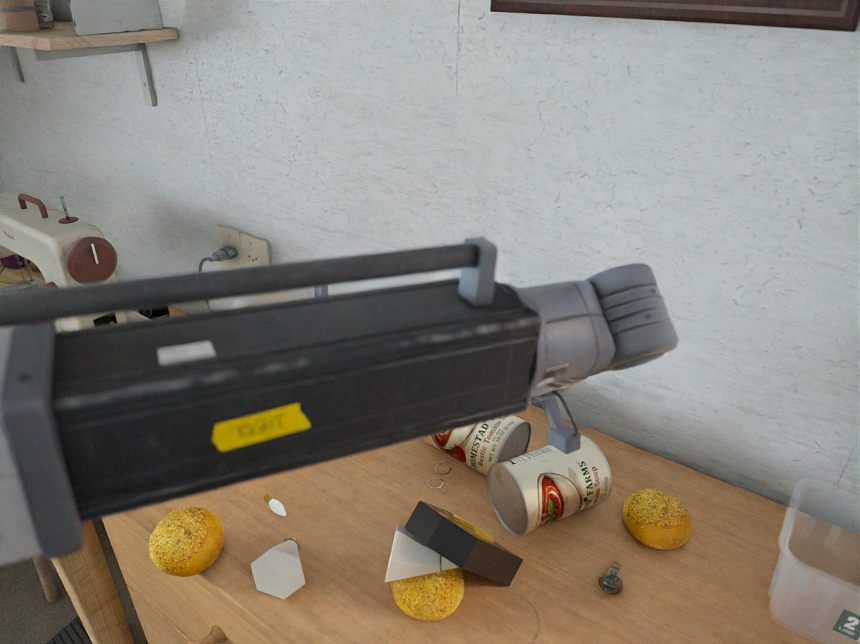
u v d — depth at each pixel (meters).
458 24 0.738
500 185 0.794
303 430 0.320
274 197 1.063
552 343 0.382
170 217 1.283
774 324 0.664
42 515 0.264
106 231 1.476
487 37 0.723
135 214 1.363
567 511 0.664
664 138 0.654
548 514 0.649
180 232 1.283
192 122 1.113
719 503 0.721
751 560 0.650
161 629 0.849
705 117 0.622
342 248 1.014
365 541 0.671
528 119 0.735
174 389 0.277
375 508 0.712
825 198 0.589
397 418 0.346
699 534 0.681
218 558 0.649
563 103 0.702
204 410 0.288
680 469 0.771
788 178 0.601
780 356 0.674
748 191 0.627
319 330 0.328
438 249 0.347
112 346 0.298
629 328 0.419
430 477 0.757
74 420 0.263
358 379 0.321
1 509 0.257
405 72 0.809
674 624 0.585
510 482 0.659
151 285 0.282
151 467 0.289
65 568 0.961
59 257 1.006
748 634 0.576
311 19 0.863
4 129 1.587
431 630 0.579
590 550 0.662
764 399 0.703
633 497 0.690
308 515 0.702
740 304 0.677
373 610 0.597
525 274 0.826
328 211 0.999
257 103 0.994
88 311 0.272
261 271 0.304
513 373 0.373
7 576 1.618
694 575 0.634
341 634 0.575
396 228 0.928
